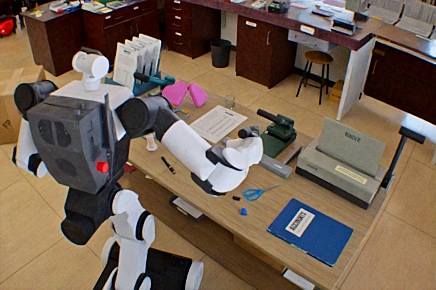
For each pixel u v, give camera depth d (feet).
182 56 14.349
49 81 3.764
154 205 6.977
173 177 5.219
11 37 17.291
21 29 18.248
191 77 12.887
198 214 6.787
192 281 5.928
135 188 7.334
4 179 8.597
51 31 12.038
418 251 6.903
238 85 12.441
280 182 5.150
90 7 11.995
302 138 5.979
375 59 10.753
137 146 5.777
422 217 7.666
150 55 6.924
